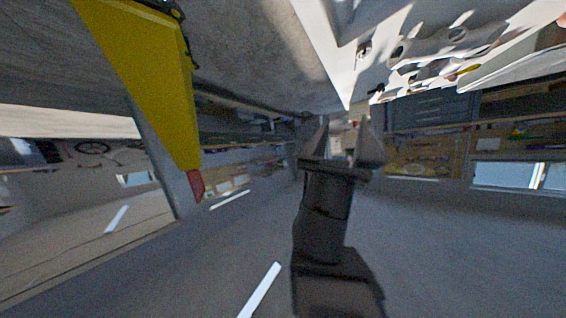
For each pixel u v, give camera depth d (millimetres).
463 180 1528
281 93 1344
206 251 1258
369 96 388
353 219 1526
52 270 1215
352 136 7218
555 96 1071
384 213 1582
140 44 422
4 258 1457
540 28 172
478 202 1497
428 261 946
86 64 697
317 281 96
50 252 1481
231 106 1242
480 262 902
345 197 111
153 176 4030
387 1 115
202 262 1136
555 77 1052
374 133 2002
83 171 2975
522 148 1216
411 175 1827
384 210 1645
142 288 959
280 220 1656
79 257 1352
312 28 138
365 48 163
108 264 884
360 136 106
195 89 878
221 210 1599
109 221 2119
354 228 1371
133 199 3193
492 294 726
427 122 1223
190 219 1310
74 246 1531
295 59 829
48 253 1467
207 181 1455
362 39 160
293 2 111
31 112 1201
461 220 1330
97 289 845
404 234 1221
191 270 1068
